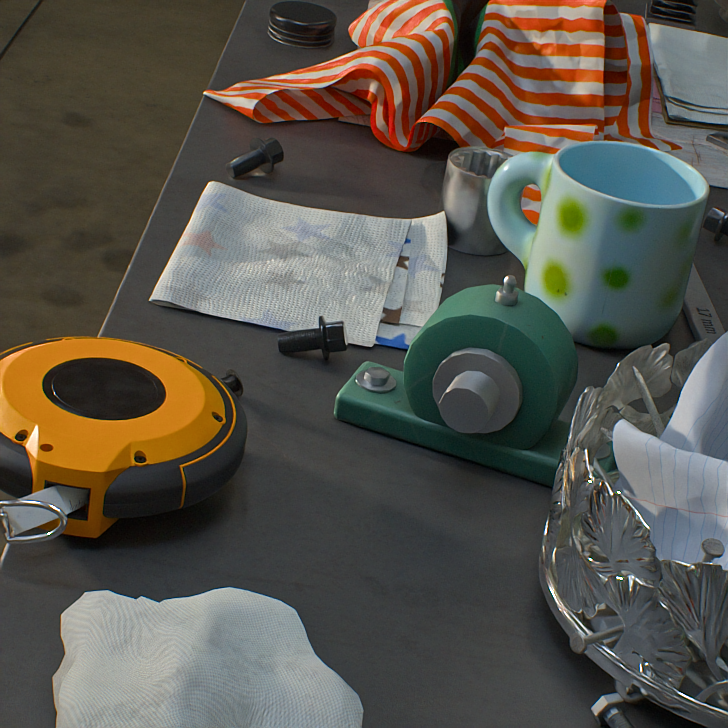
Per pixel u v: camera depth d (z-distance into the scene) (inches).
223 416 35.38
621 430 32.82
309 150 50.27
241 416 35.78
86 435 33.73
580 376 41.96
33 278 116.61
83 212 125.35
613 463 37.96
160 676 27.86
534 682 32.47
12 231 121.50
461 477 37.68
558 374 36.93
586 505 31.96
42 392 34.73
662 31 58.86
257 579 33.78
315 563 34.46
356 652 32.43
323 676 28.41
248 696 27.96
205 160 48.73
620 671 31.84
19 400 34.38
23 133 134.55
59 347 36.20
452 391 36.51
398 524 35.93
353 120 52.31
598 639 31.97
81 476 32.97
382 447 38.19
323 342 40.26
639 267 41.87
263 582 33.73
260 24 57.83
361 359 41.12
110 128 137.57
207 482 34.23
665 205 41.33
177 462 33.93
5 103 138.53
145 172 132.09
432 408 37.97
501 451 37.78
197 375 36.15
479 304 37.17
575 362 37.90
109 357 36.16
